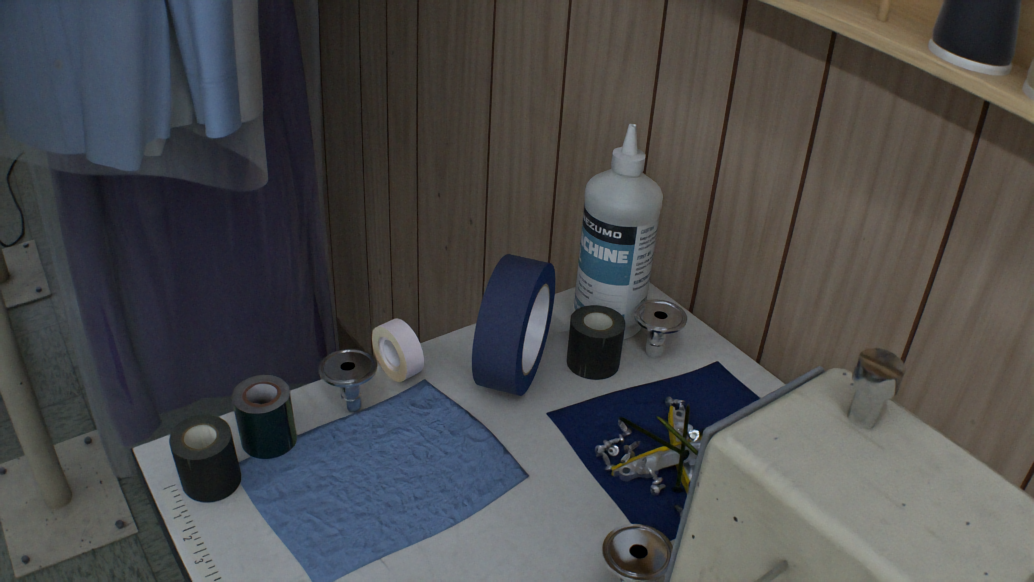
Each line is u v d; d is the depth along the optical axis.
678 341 0.871
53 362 1.915
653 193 0.793
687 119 0.882
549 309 0.813
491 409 0.775
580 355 0.805
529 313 0.734
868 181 0.720
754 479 0.358
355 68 1.508
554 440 0.748
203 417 0.671
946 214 0.663
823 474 0.352
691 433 0.726
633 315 0.853
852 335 0.784
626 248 0.803
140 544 1.520
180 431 0.656
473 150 1.254
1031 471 0.654
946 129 0.639
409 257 1.544
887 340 0.751
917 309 0.714
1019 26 0.547
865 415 0.372
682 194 0.923
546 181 1.125
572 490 0.702
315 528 0.650
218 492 0.659
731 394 0.807
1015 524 0.326
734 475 0.367
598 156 1.022
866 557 0.316
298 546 0.634
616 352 0.806
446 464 0.716
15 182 2.618
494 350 0.726
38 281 2.162
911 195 0.686
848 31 0.592
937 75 0.543
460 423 0.757
